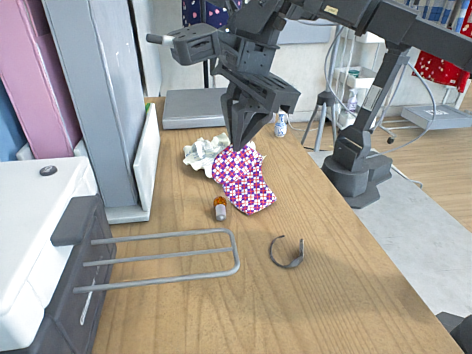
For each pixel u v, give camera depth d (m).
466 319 0.439
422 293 0.570
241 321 0.319
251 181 0.475
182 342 0.301
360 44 2.425
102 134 0.401
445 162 2.065
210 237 0.429
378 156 0.925
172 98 0.875
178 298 0.344
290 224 0.450
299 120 2.719
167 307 0.334
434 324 0.314
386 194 0.845
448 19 1.828
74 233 0.231
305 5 0.276
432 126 2.301
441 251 0.660
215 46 0.301
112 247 0.386
